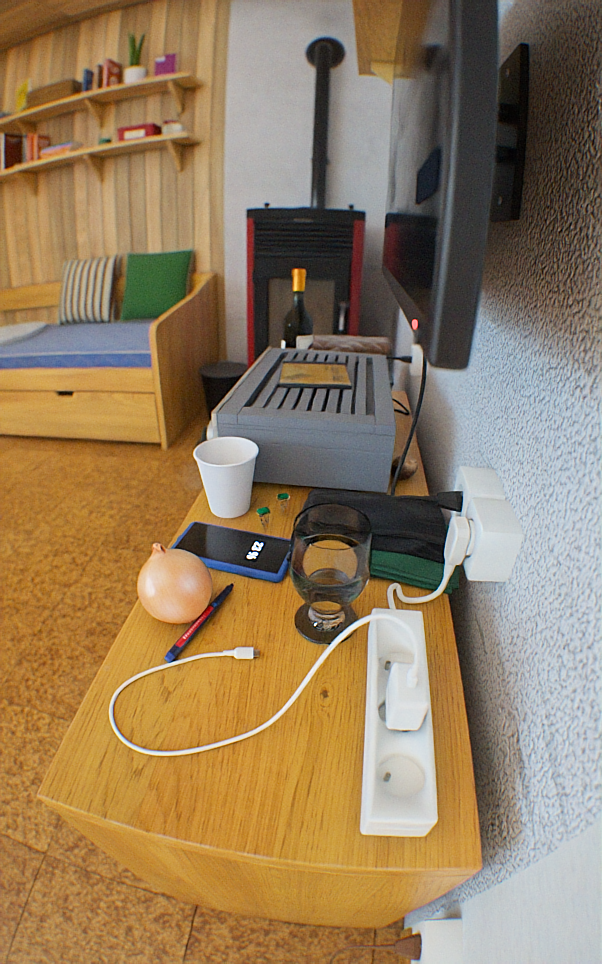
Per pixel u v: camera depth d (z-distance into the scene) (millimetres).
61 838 592
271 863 262
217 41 1632
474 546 420
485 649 461
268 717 367
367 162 1947
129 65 1616
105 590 1184
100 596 1161
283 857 259
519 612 382
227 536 575
